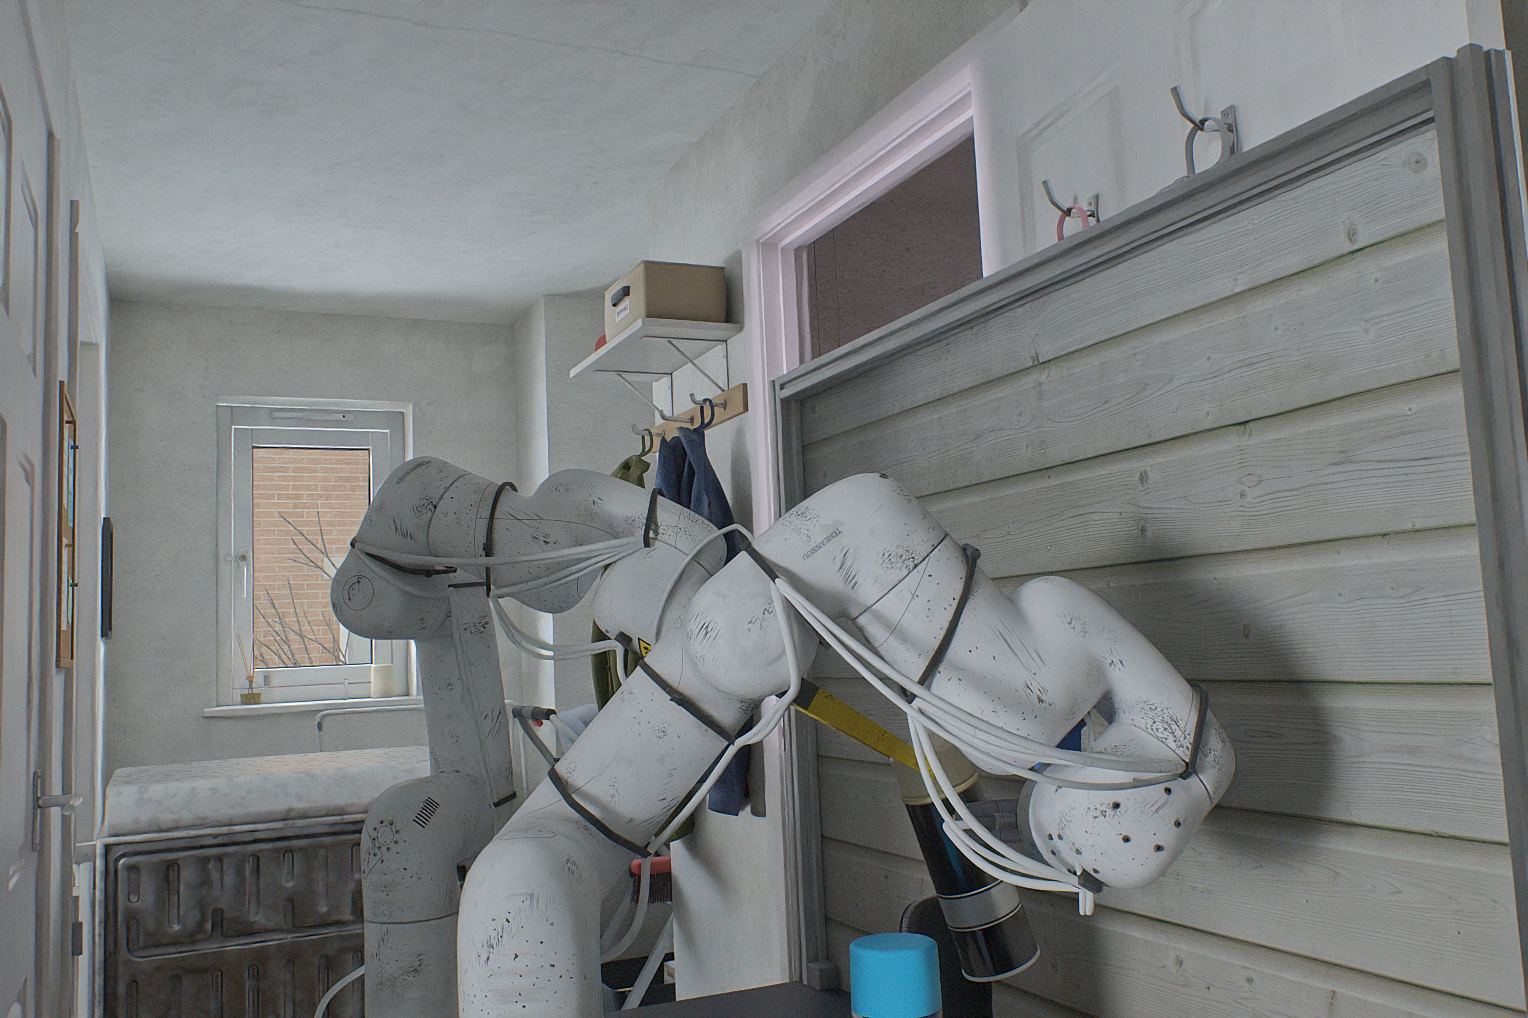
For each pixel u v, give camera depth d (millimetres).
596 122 2824
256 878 2632
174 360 4048
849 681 1532
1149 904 1063
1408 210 844
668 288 2686
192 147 2859
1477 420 766
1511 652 751
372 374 4297
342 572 1098
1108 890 1110
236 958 2593
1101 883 757
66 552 2134
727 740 858
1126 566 1090
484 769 1148
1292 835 929
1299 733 923
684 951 3003
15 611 1600
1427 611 830
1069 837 751
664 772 850
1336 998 893
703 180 2914
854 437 1524
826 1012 1449
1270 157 917
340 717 4132
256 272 3784
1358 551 878
